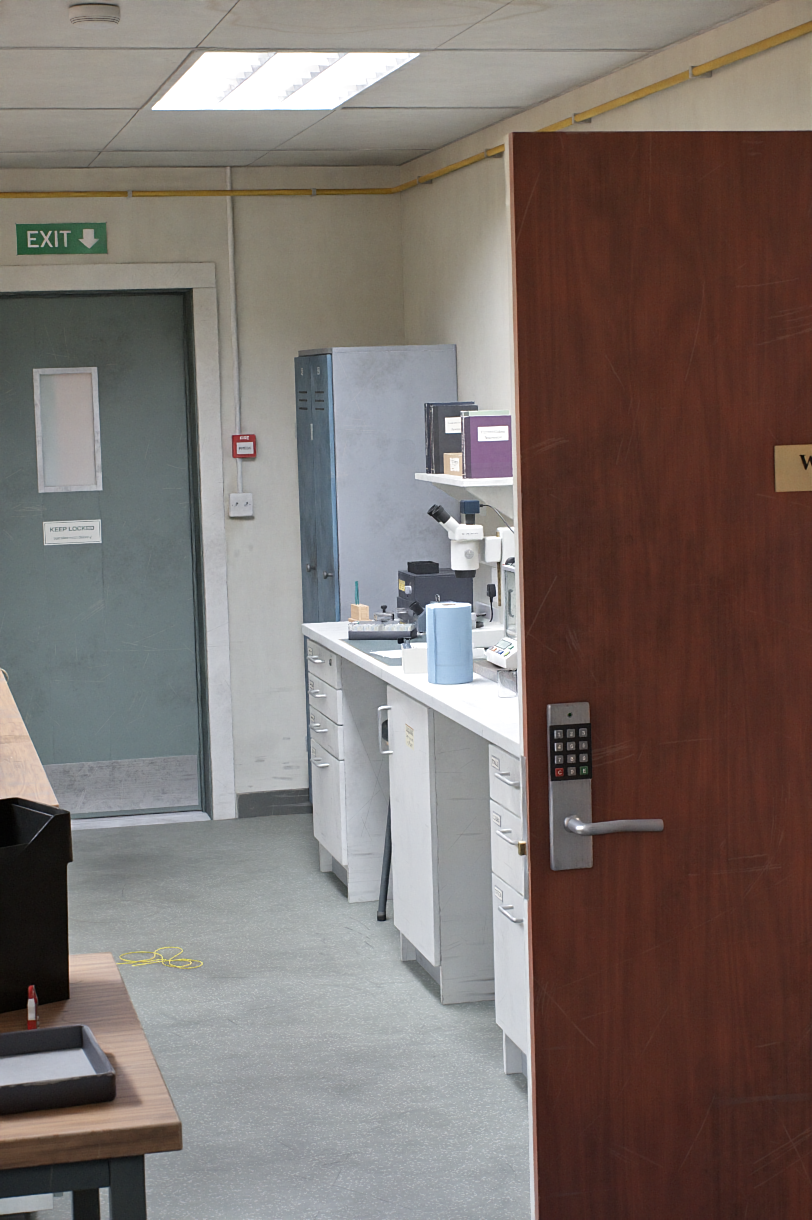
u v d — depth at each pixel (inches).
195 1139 198.82
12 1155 98.44
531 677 131.16
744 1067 136.52
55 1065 107.83
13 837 124.40
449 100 262.80
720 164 130.90
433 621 238.51
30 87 240.49
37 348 338.32
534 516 130.31
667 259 130.70
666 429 131.64
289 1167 191.05
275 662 343.98
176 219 334.38
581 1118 134.42
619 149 129.44
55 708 343.92
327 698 290.26
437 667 239.15
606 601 131.78
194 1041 228.43
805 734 135.42
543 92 257.78
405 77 241.46
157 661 346.82
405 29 207.97
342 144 308.56
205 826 338.99
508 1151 193.40
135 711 346.75
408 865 248.46
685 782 133.95
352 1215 179.66
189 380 341.93
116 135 289.60
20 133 283.60
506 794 206.55
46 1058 109.00
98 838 332.35
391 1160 192.02
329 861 305.33
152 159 321.27
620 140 129.40
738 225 131.49
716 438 132.40
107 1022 115.90
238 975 253.33
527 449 129.84
